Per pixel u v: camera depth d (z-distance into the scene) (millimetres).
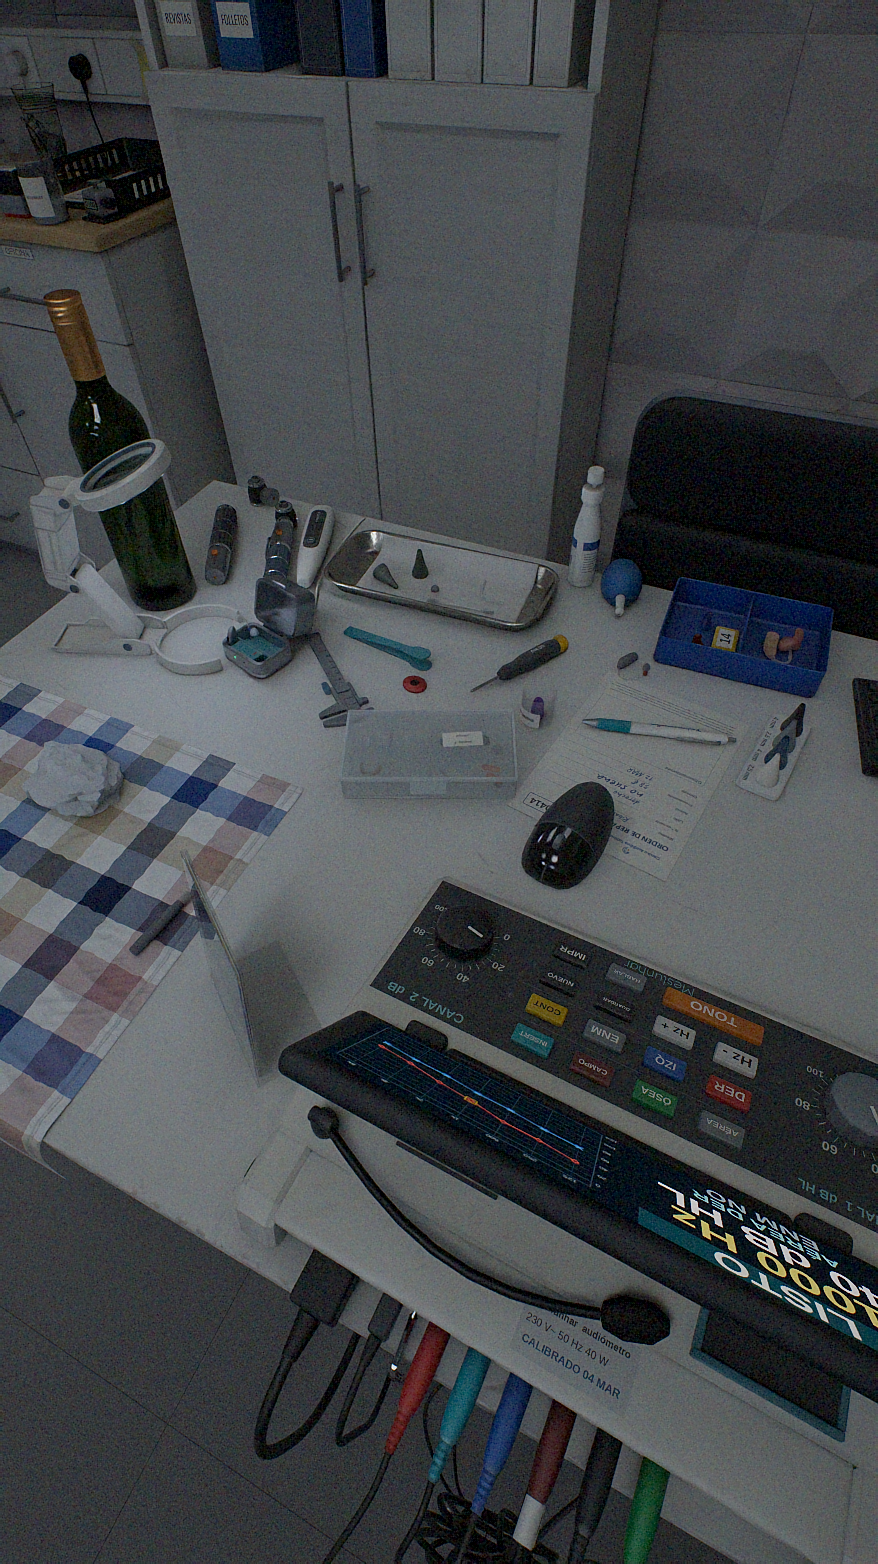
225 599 887
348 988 570
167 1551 905
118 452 709
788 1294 319
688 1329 389
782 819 662
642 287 1457
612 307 1478
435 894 585
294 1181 440
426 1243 404
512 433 1475
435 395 1489
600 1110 461
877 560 769
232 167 1355
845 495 739
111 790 679
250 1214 435
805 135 1224
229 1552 903
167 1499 934
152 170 1460
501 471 1542
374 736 738
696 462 778
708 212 1353
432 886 593
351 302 1425
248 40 1232
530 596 875
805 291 1353
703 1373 378
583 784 652
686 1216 358
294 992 569
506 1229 420
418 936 553
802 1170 441
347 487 1738
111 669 811
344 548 913
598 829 627
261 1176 440
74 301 658
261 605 822
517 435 1474
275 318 1523
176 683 795
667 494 813
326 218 1346
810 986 563
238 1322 1048
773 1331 302
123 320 1485
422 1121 354
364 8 1132
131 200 1441
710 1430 364
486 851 648
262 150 1313
